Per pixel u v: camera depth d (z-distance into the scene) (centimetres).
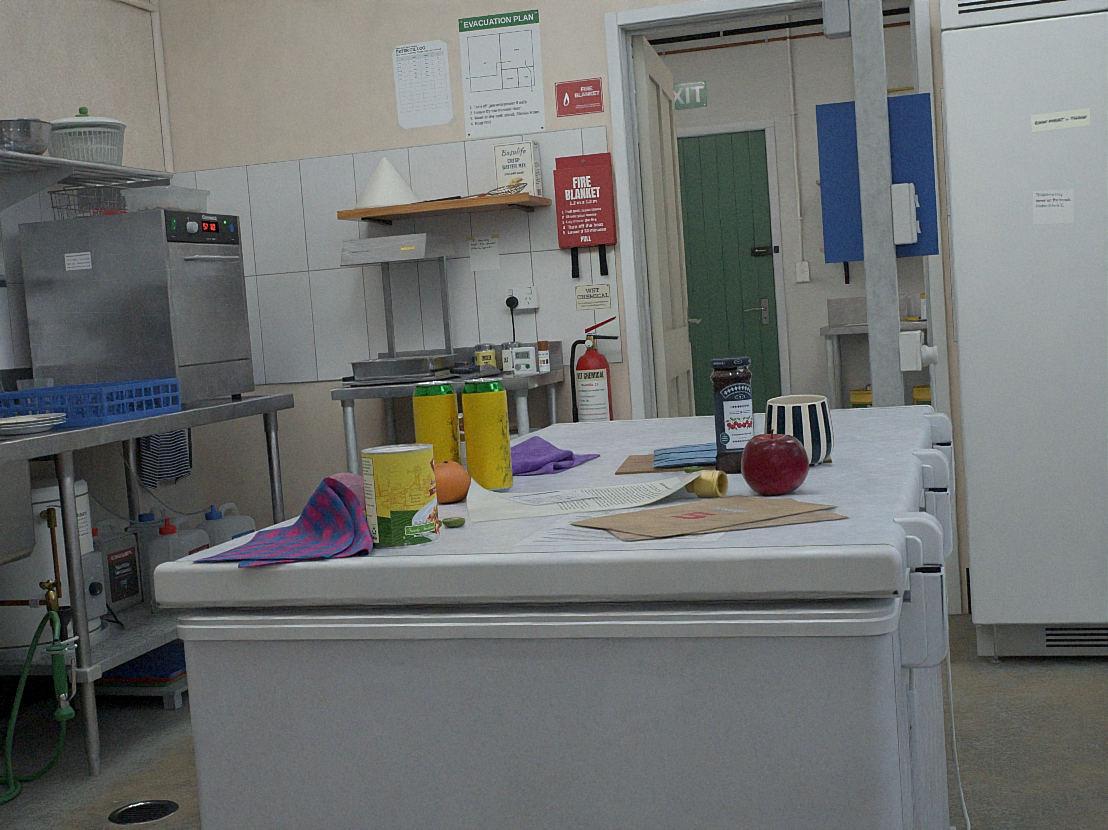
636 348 498.8
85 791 357.9
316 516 155.6
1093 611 394.9
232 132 535.6
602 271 497.7
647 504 167.3
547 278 506.4
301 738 146.4
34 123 415.3
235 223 467.2
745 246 840.3
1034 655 411.2
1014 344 394.2
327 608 146.9
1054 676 395.8
